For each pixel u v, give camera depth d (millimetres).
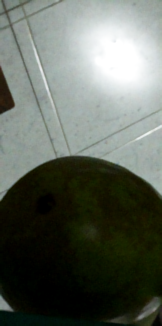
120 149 1802
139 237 173
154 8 1547
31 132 1611
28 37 1433
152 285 177
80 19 1468
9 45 1423
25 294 177
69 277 171
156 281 178
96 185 177
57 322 151
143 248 174
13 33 1408
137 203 177
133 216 174
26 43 1440
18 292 178
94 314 176
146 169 1909
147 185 188
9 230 179
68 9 1436
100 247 170
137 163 1873
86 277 171
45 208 178
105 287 172
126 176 185
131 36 1569
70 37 1486
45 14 1416
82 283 171
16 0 1360
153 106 1757
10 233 178
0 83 446
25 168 1677
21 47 1441
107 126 1723
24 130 1596
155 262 176
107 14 1494
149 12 1548
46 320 151
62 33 1469
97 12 1477
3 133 1571
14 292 179
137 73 1654
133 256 172
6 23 1384
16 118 1561
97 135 1726
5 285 181
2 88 449
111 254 170
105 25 1511
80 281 171
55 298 174
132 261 172
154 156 1890
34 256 173
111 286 172
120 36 1553
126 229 172
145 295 177
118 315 178
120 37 1555
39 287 174
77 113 1644
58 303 174
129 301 176
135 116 1749
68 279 171
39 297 175
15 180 1687
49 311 176
